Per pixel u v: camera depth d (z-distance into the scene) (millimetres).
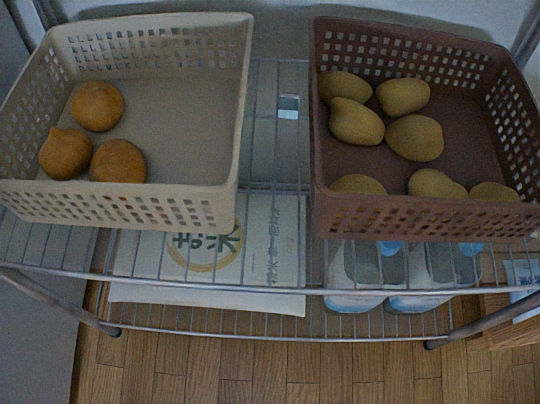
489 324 553
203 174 438
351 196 304
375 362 796
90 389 749
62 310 569
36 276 608
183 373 781
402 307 655
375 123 436
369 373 784
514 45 494
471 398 739
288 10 500
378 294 377
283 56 579
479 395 741
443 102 505
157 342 813
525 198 393
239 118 343
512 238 385
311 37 405
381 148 460
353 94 458
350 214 338
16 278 433
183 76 516
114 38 457
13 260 536
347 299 598
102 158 380
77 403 729
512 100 420
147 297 696
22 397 513
